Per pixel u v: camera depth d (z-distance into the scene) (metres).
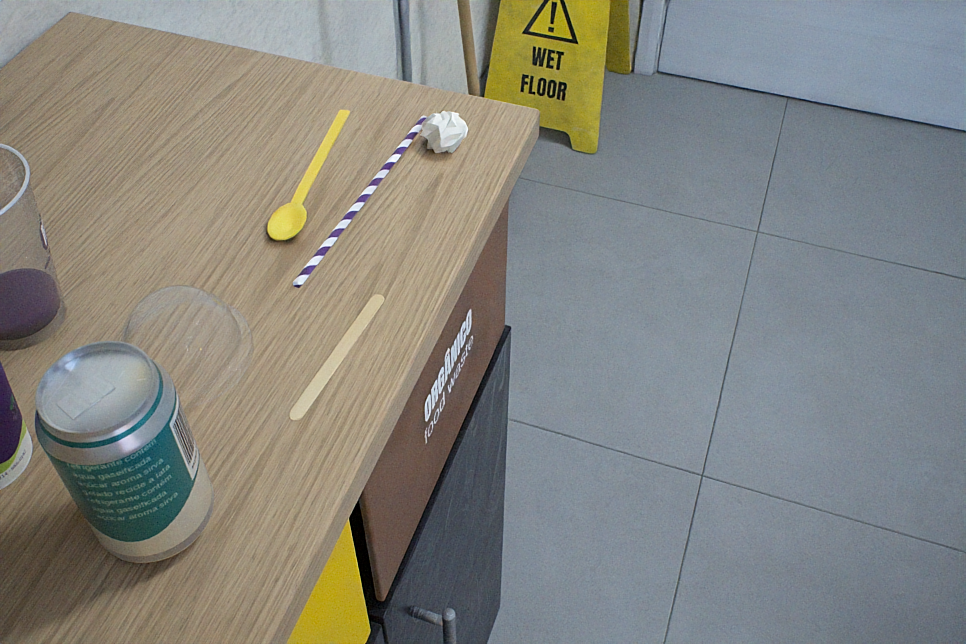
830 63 2.292
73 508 0.540
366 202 0.713
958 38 2.145
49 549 0.523
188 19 1.104
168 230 0.694
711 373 1.813
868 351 1.847
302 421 0.579
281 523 0.533
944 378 1.801
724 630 1.475
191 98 0.803
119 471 0.442
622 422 1.739
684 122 2.337
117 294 0.651
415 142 0.760
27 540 0.527
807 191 2.162
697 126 2.326
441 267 0.666
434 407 0.770
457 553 1.006
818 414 1.748
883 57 2.236
